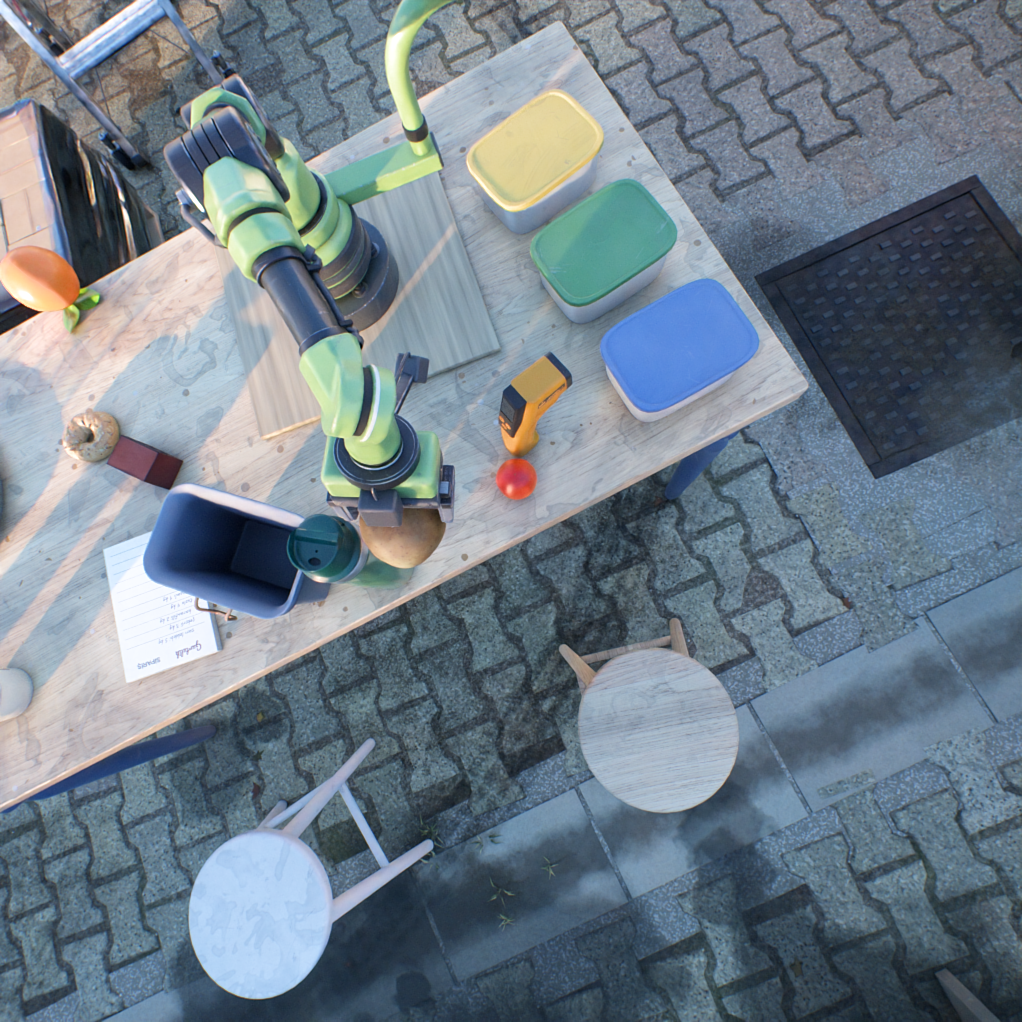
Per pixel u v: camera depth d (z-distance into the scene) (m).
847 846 1.307
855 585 1.399
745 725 1.382
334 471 0.442
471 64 1.834
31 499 0.877
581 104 0.860
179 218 1.894
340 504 0.483
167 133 1.966
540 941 1.362
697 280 0.710
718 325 0.698
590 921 1.359
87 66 1.685
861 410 1.473
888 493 1.427
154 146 1.964
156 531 0.680
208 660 0.790
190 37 1.743
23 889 1.567
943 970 1.234
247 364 0.851
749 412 0.743
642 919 1.344
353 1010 1.396
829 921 1.284
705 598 1.445
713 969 1.302
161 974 1.480
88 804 1.583
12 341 0.936
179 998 1.460
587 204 0.753
